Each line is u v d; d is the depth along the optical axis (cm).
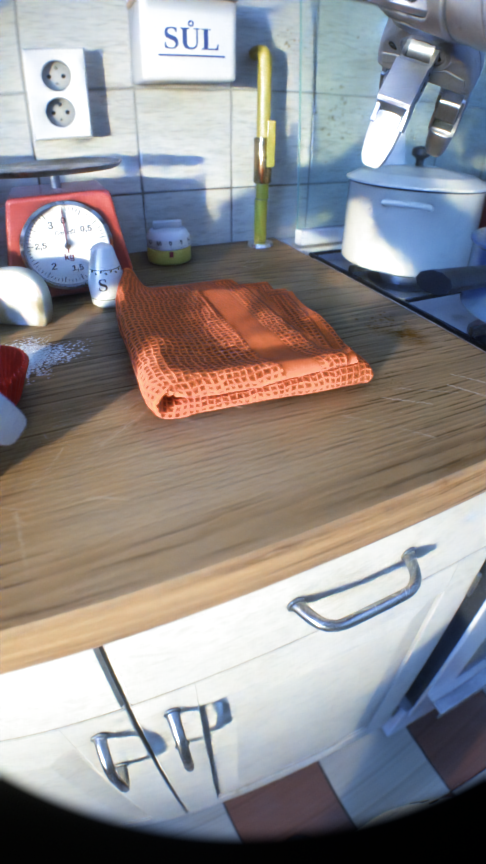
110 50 56.1
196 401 32.0
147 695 30.4
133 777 39.4
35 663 19.6
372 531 25.8
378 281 67.2
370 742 77.2
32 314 45.1
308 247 74.5
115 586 20.3
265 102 62.7
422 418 32.1
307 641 36.3
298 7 62.4
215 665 31.9
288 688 41.2
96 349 41.4
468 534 39.2
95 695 27.7
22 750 28.5
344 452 28.9
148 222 69.6
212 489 26.0
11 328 45.5
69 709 27.5
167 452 28.8
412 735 77.8
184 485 26.3
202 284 54.2
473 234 47.6
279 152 72.6
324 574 31.2
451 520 35.9
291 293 50.8
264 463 28.0
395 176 55.1
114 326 45.9
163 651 27.9
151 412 32.7
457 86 32.4
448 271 28.2
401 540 33.7
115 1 53.2
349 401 34.0
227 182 71.6
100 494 25.5
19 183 59.6
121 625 20.6
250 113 67.7
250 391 32.9
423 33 26.8
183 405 31.8
